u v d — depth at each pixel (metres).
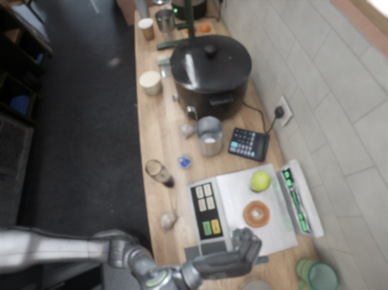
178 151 0.806
